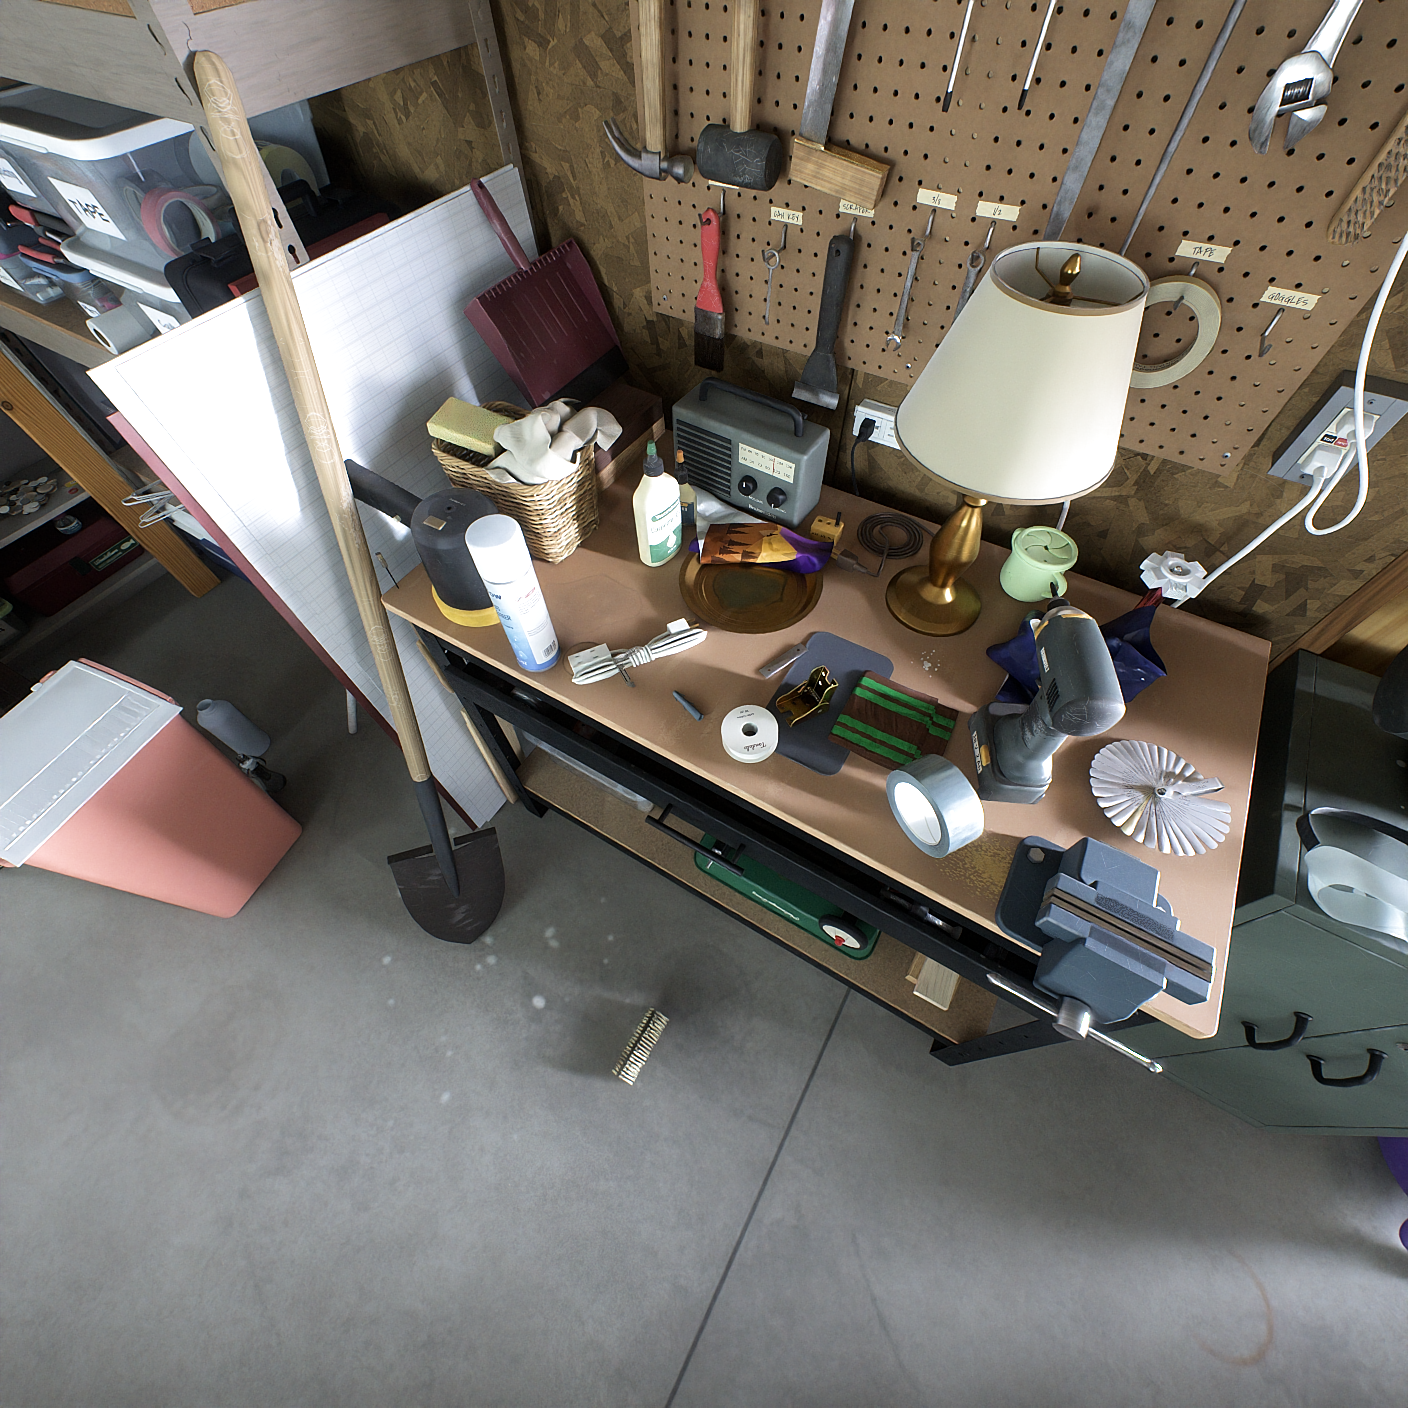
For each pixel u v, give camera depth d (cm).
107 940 153.2
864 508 110.3
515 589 77.8
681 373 119.8
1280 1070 106.3
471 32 87.7
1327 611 91.7
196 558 209.2
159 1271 119.6
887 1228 121.7
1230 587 96.3
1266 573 92.3
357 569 96.0
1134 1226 121.4
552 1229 122.3
